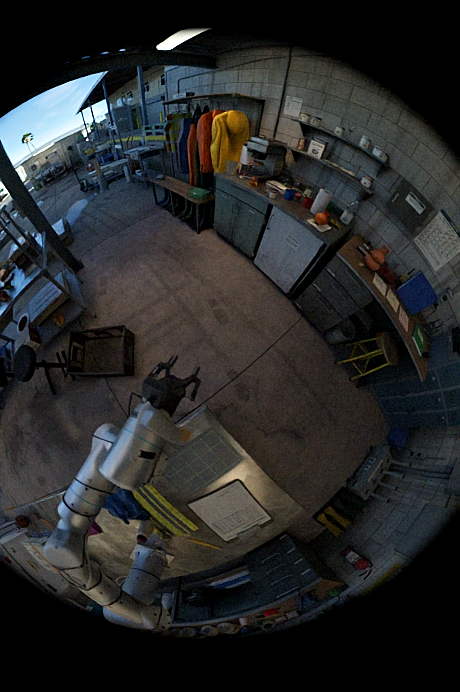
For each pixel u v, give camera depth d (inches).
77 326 61.71
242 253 75.82
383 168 15.20
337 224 37.49
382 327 50.35
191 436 20.53
